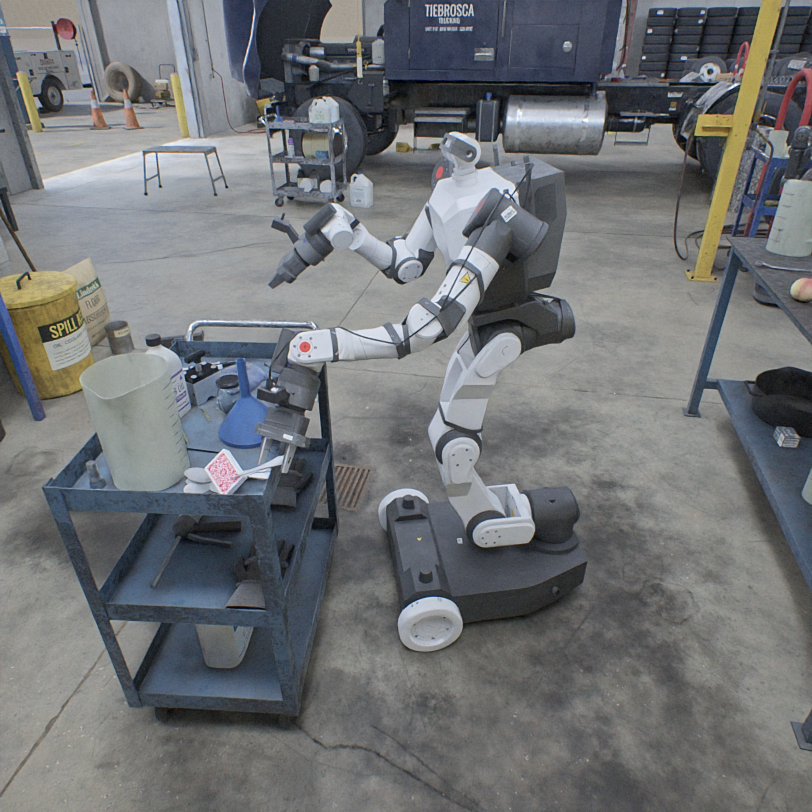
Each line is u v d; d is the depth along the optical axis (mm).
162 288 4727
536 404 3235
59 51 15203
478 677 1868
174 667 1750
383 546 2346
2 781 1613
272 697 1669
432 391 3356
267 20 8883
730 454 2846
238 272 5036
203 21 11168
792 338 3916
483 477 2706
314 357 1258
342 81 8270
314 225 1620
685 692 1823
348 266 5155
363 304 4433
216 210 6799
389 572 2233
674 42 23413
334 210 1608
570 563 2035
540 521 2019
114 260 5314
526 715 1764
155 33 16318
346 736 1713
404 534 2124
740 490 2623
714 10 22556
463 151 1389
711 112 7148
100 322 3848
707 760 1653
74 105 16813
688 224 6233
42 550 2334
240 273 5015
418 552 2051
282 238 5864
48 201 7194
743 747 1682
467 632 2008
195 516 1718
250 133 11998
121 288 4730
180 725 1742
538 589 1977
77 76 15869
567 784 1602
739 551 2316
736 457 2826
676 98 7415
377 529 2426
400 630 1871
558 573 1998
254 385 1720
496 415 3144
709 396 3299
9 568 2256
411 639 1900
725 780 1609
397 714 1768
